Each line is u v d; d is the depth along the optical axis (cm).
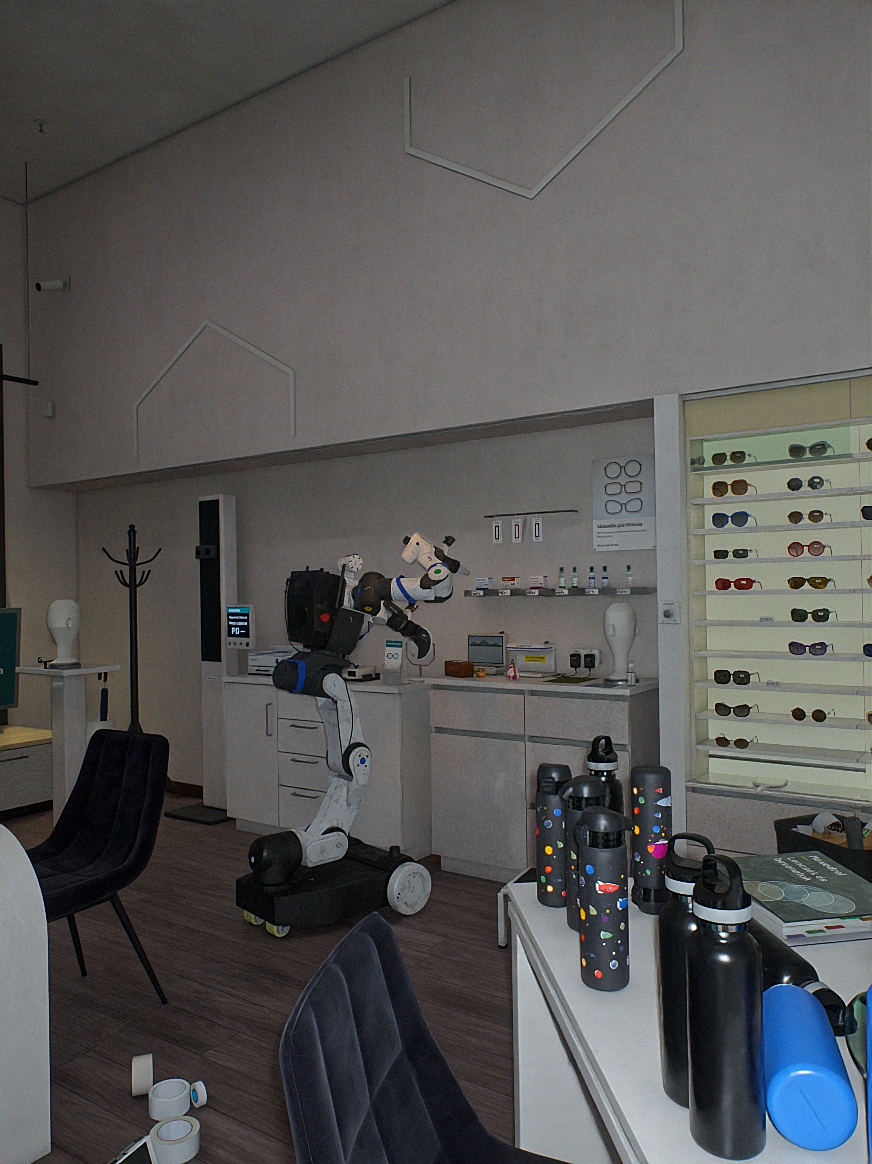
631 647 372.1
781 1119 86.2
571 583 409.5
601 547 400.3
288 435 461.8
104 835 288.6
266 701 460.8
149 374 527.2
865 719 322.2
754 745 339.9
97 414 557.1
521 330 381.8
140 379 532.2
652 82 347.5
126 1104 224.7
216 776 518.7
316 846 344.4
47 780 526.8
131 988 290.6
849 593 312.4
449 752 396.5
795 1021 94.7
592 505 403.2
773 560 326.4
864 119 304.1
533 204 378.1
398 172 419.6
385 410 424.8
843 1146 87.0
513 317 384.0
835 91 309.3
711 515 355.5
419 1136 118.1
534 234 377.9
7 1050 197.8
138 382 533.3
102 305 553.5
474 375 395.7
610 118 356.9
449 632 448.8
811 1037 91.4
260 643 527.0
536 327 377.6
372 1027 114.2
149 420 527.5
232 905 366.0
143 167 529.5
